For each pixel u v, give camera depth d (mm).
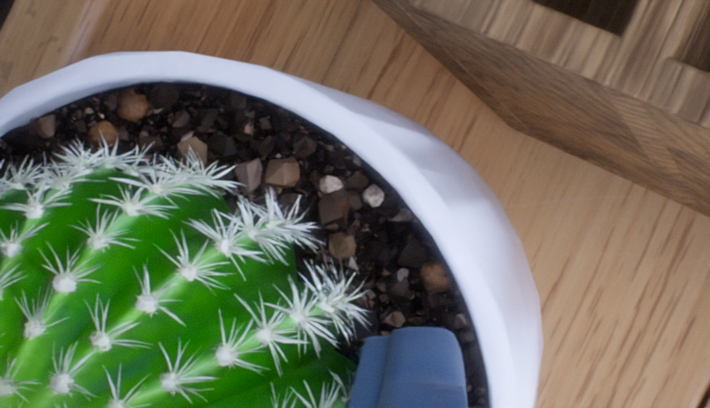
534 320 189
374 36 306
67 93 162
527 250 283
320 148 159
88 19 219
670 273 270
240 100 159
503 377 148
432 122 297
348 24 307
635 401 268
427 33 204
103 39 223
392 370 124
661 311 269
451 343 134
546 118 238
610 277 275
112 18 223
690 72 166
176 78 157
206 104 162
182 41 246
